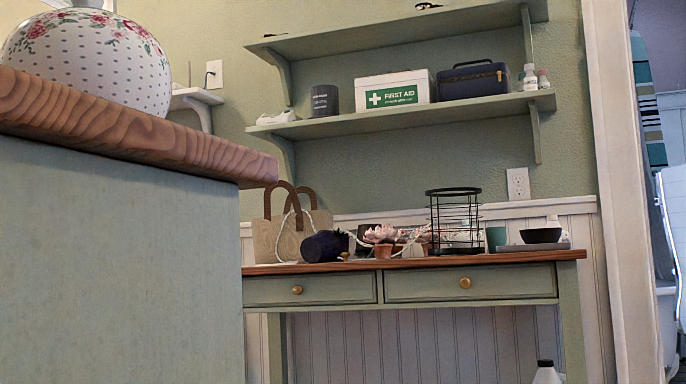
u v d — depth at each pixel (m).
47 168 0.290
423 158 2.277
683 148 4.920
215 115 2.561
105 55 0.402
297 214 2.192
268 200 2.214
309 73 2.447
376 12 2.382
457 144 2.242
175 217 0.381
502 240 2.058
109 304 0.321
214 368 0.408
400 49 2.339
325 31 2.178
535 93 1.939
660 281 4.153
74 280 0.300
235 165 0.424
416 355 2.223
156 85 0.429
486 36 2.243
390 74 2.139
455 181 2.233
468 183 2.218
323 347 2.333
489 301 1.728
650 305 1.989
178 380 0.370
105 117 0.307
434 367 2.200
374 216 2.297
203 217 0.411
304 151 2.425
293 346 2.370
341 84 2.401
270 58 2.332
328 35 2.207
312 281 1.891
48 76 0.394
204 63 2.599
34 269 0.278
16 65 0.399
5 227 0.266
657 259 4.310
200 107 2.492
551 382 1.891
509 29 2.220
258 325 2.422
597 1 2.121
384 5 2.374
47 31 0.398
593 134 2.103
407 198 2.282
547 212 2.117
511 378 2.117
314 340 2.346
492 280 1.728
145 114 0.338
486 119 2.218
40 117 0.269
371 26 2.144
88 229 0.312
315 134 2.323
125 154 0.330
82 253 0.306
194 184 0.404
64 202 0.298
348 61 2.400
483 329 2.159
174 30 2.659
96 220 0.317
